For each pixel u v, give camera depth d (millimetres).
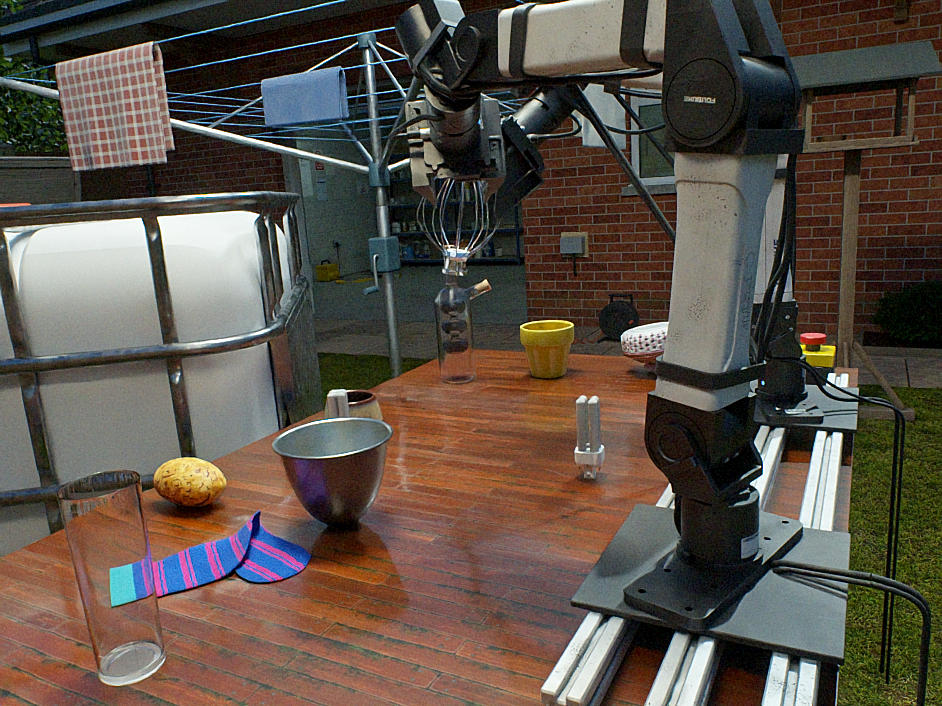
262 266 1289
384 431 849
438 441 1094
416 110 844
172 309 1154
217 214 1618
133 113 2235
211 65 7284
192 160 7687
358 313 7494
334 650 607
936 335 4374
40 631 664
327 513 795
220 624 656
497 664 575
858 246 4977
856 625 1894
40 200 4398
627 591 579
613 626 562
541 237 6042
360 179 11507
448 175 833
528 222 6067
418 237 12113
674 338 589
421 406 1277
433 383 1424
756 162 530
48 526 1207
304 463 767
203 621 662
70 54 6895
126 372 1177
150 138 2231
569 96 1002
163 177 7943
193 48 7345
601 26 584
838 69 3045
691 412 581
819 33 4812
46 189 4416
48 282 1141
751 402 604
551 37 621
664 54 526
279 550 771
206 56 7289
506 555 743
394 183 12100
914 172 4735
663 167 10018
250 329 1252
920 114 4652
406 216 12132
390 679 566
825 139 3179
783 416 961
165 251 1176
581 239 5780
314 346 1981
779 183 968
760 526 670
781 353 1001
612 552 662
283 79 2258
